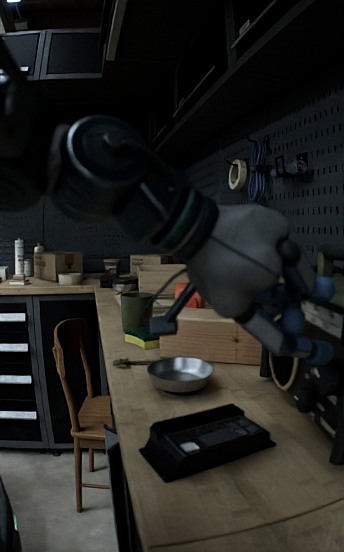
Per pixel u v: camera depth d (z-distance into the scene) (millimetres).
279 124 1044
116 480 560
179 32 1171
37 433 1761
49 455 1805
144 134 2020
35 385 1731
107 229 2233
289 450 396
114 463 554
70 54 1570
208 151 1720
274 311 379
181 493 326
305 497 302
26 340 1700
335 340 371
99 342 1777
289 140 998
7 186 240
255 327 315
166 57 1405
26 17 1935
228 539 254
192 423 414
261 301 370
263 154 1107
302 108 907
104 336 901
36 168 243
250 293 299
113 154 262
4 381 1669
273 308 376
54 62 1559
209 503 308
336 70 728
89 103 1929
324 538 236
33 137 241
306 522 263
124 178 262
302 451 390
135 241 317
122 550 580
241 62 824
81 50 1578
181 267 1782
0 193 248
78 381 1777
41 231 2149
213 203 305
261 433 395
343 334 356
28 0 1575
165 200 278
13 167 226
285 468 359
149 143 2032
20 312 1679
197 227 293
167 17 1056
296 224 999
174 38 1223
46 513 1316
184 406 532
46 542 1126
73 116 1921
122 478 575
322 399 398
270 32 657
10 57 186
